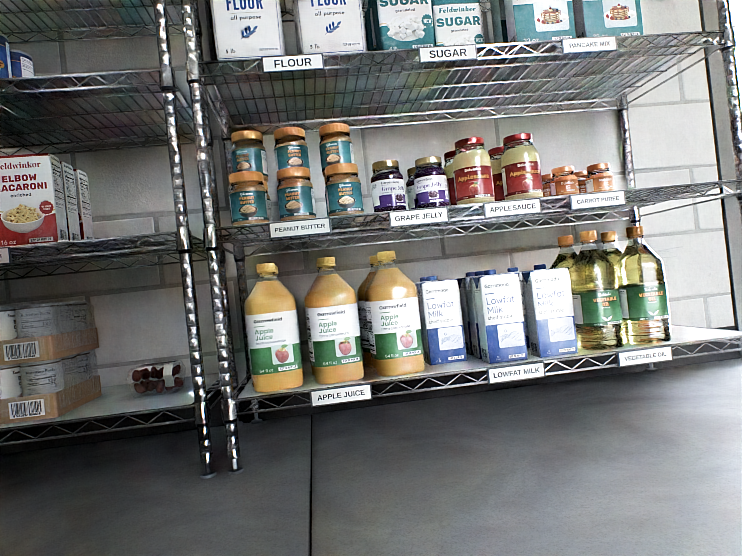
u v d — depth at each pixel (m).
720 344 1.715
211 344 1.556
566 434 1.135
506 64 1.301
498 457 1.039
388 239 1.615
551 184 1.248
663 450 0.983
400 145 1.624
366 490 0.943
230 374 1.116
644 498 0.797
